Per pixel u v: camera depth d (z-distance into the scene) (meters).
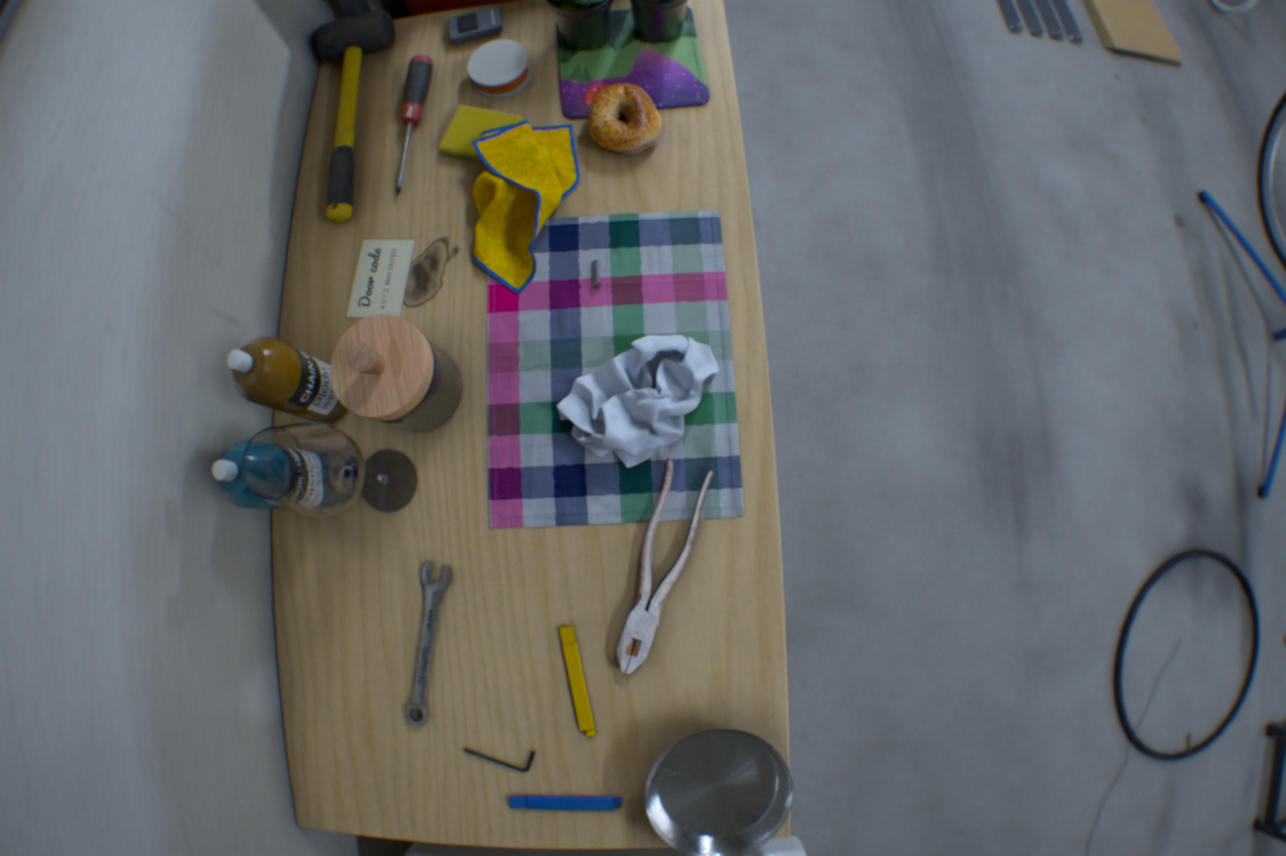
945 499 1.532
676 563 0.630
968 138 1.695
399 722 0.618
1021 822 1.385
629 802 0.603
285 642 0.633
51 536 0.343
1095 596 1.480
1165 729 1.406
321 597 0.640
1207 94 1.743
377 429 0.669
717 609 0.634
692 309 0.682
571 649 0.625
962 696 1.451
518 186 0.669
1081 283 1.619
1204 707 1.409
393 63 0.747
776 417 1.572
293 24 0.671
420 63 0.711
